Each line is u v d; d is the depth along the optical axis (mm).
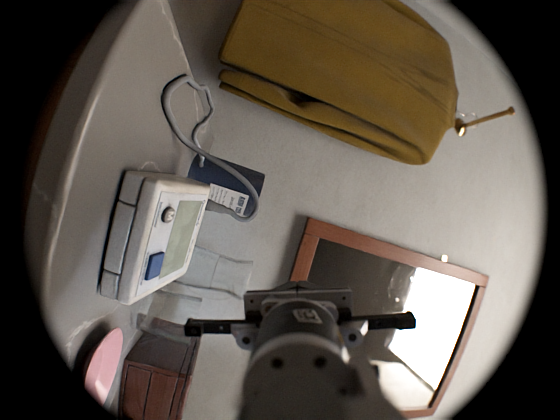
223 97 586
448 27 728
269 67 520
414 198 704
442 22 722
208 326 173
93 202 161
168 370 343
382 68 580
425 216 714
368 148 597
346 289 181
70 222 139
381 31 586
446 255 736
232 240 601
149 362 343
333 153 648
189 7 559
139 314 363
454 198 737
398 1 586
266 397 53
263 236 616
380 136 584
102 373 225
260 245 615
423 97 604
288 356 103
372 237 678
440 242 729
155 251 218
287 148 622
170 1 548
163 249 231
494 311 803
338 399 51
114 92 143
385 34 590
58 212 126
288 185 626
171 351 394
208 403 598
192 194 254
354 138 583
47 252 123
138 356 347
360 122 578
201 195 275
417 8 699
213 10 572
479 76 759
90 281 184
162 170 289
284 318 130
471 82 749
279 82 530
